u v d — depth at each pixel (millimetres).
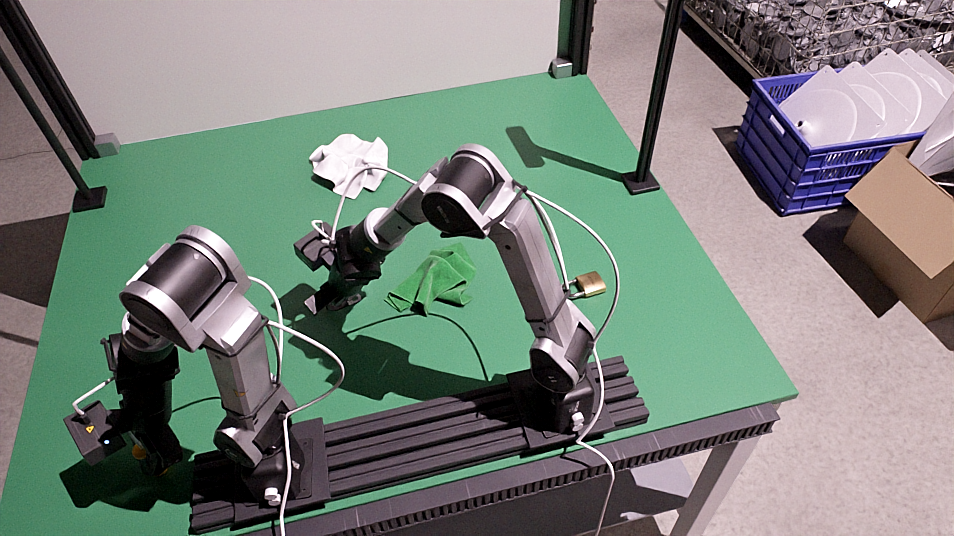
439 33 1507
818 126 2313
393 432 972
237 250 1275
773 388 1031
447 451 949
